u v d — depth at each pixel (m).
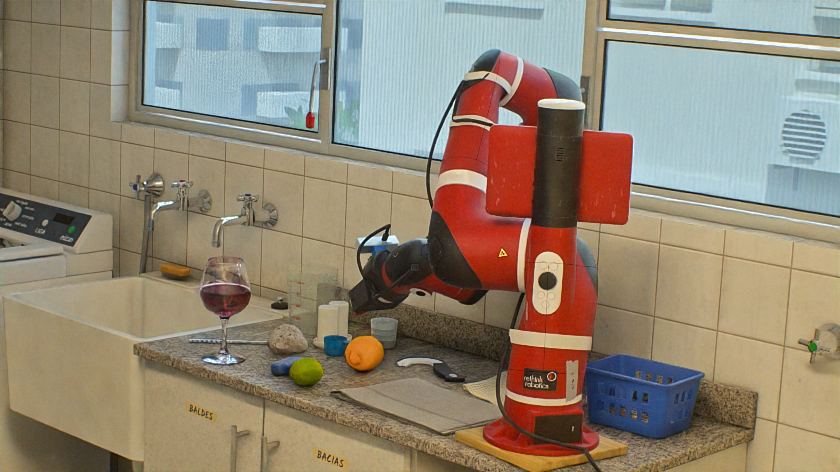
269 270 4.016
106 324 4.174
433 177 3.609
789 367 3.008
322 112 3.913
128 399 3.608
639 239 3.220
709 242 3.105
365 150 3.822
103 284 4.153
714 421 3.098
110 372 3.643
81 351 3.714
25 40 4.677
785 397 3.020
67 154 4.582
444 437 2.918
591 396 3.039
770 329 3.028
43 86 4.634
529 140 2.815
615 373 2.993
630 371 3.129
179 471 3.458
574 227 2.794
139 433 3.613
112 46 4.388
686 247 3.143
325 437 3.120
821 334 2.917
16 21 4.701
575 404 2.829
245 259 4.077
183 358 3.385
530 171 2.823
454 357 3.501
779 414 3.032
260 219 3.955
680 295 3.164
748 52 3.083
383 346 3.546
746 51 3.086
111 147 4.431
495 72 3.077
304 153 3.924
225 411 3.328
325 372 3.327
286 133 4.023
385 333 3.539
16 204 4.472
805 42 2.993
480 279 2.885
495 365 3.449
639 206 3.285
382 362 3.430
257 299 4.010
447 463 3.049
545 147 2.760
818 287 2.949
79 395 3.746
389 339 3.546
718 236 3.089
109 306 4.175
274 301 3.997
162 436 3.489
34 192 4.720
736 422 3.075
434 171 3.673
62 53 4.552
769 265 3.017
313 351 3.496
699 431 3.027
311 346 3.539
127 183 4.395
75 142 4.549
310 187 3.881
